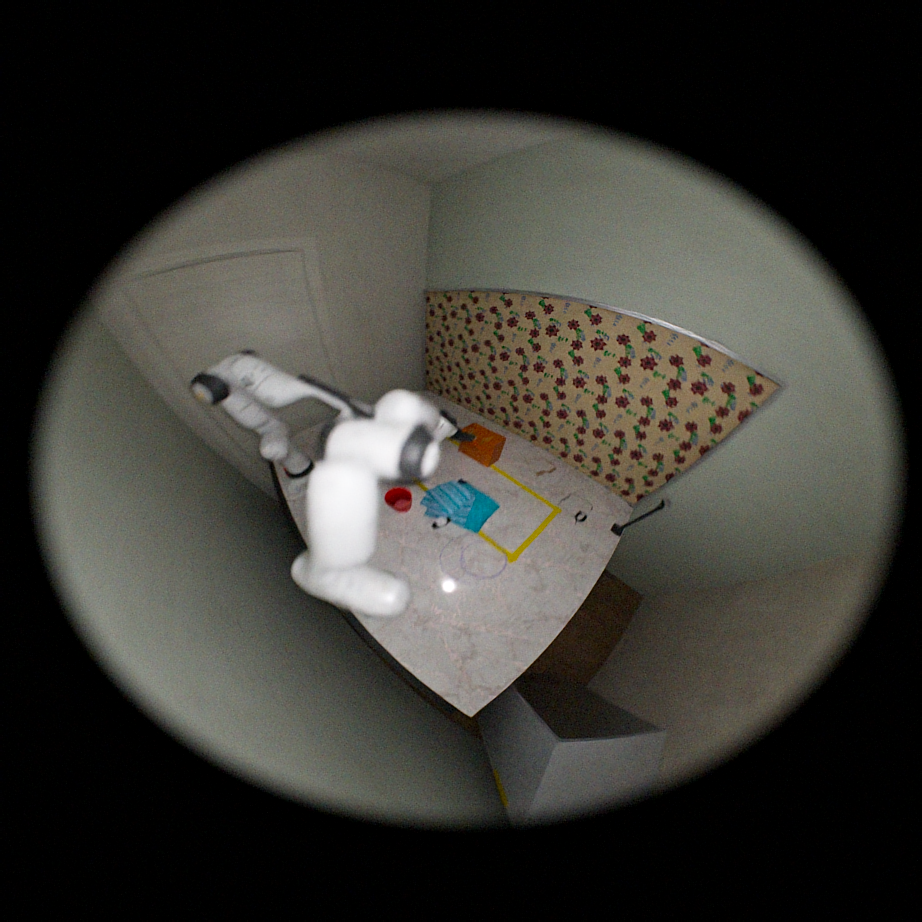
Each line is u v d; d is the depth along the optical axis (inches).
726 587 24.10
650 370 21.57
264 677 9.47
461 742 15.65
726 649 13.08
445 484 34.49
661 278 12.81
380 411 13.16
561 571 26.44
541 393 37.85
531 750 8.42
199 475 23.36
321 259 20.43
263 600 20.89
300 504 29.60
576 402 33.94
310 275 21.81
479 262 26.66
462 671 15.76
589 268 17.62
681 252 8.62
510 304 28.43
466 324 37.44
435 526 28.78
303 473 28.70
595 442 35.79
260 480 47.15
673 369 19.13
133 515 7.94
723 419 17.30
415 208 18.63
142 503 9.66
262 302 20.54
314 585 10.57
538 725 11.72
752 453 16.23
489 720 19.63
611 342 22.96
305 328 30.65
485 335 36.81
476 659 17.04
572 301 21.74
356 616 19.25
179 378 17.92
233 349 23.08
